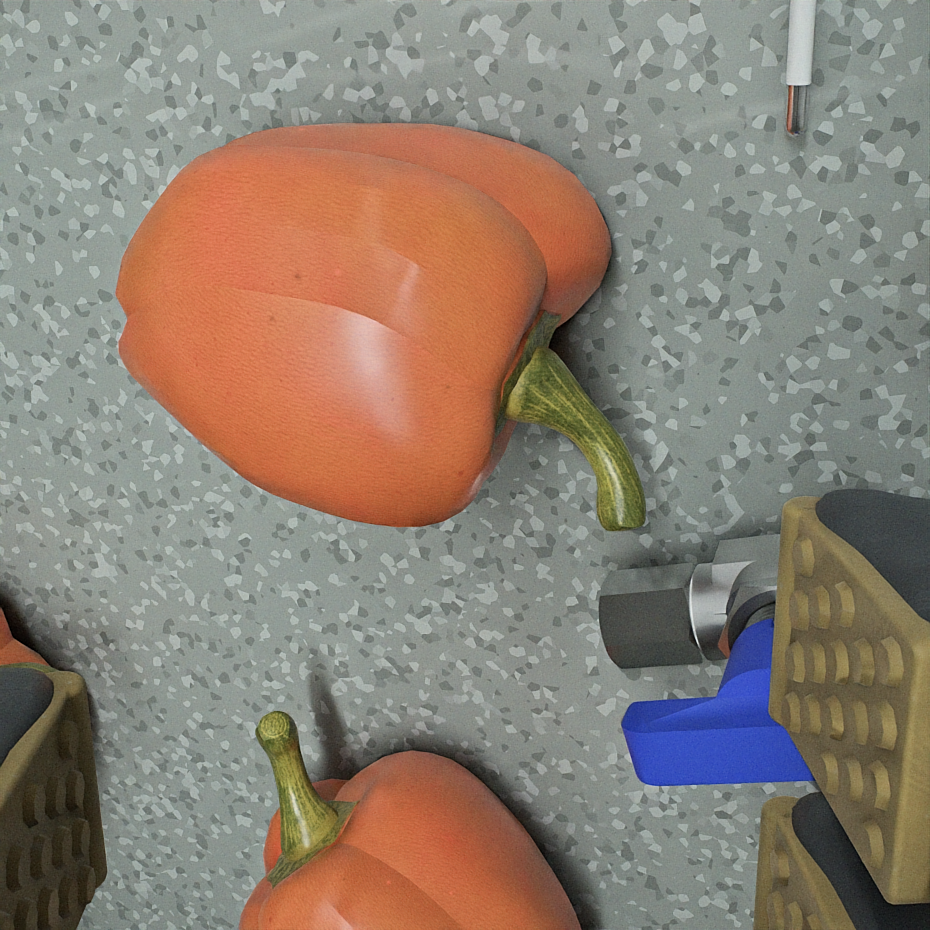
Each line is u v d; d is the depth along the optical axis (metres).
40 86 0.300
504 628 0.324
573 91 0.261
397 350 0.221
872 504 0.092
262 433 0.228
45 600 0.372
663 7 0.249
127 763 0.391
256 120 0.286
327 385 0.222
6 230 0.320
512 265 0.226
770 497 0.286
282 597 0.343
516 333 0.228
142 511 0.346
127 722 0.383
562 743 0.334
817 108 0.248
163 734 0.380
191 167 0.234
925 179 0.247
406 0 0.264
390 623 0.335
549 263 0.240
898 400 0.267
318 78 0.277
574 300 0.256
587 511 0.302
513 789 0.346
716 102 0.253
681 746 0.239
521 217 0.237
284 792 0.320
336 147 0.241
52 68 0.297
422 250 0.218
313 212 0.220
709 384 0.279
